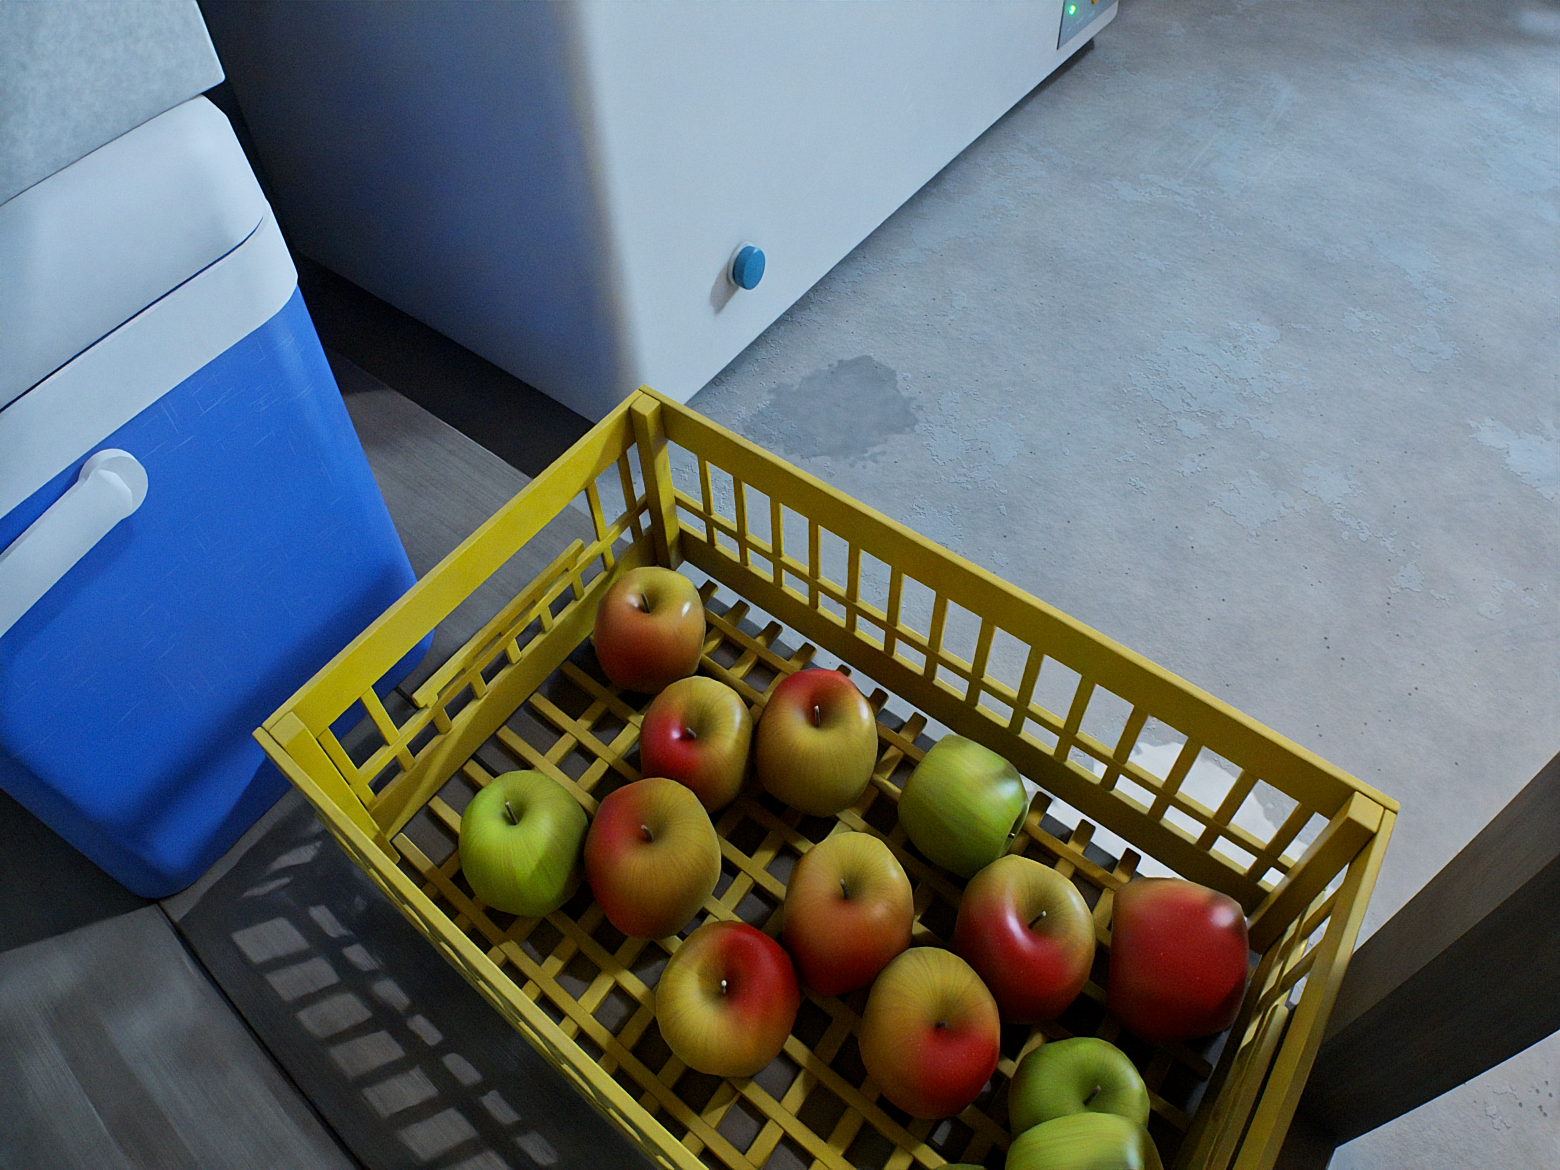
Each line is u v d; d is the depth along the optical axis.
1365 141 1.215
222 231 0.387
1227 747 0.420
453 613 0.645
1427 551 0.789
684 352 0.836
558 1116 0.455
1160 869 0.637
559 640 0.592
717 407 0.939
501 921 0.515
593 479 0.551
